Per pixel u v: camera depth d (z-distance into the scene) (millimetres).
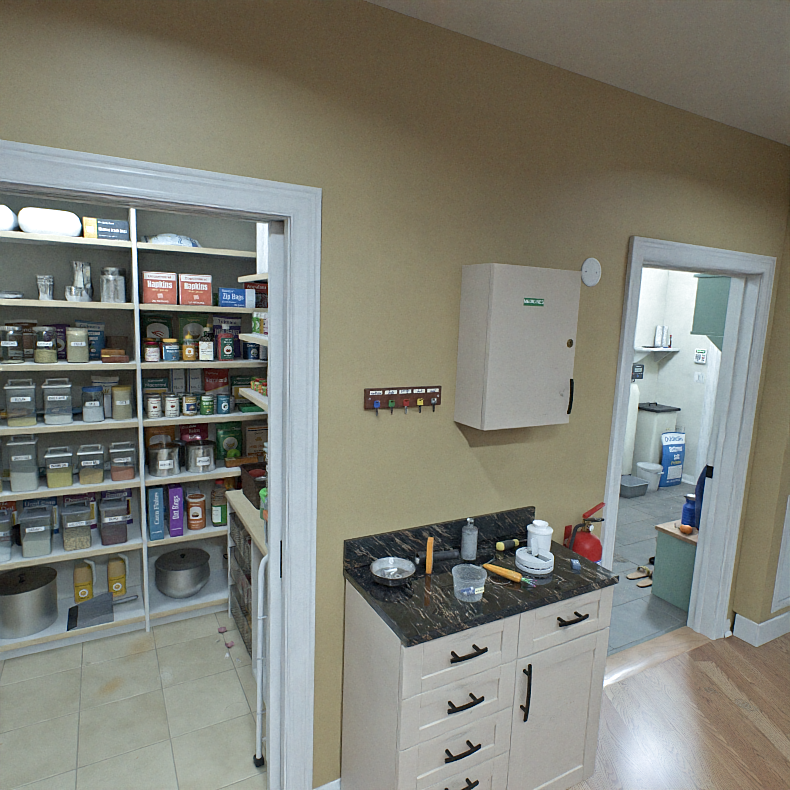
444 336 1918
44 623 2783
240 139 1498
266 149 1535
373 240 1733
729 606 3146
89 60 1308
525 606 1672
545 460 2251
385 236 1751
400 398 1850
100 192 1352
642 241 2308
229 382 3349
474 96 1832
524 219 2011
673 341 6226
